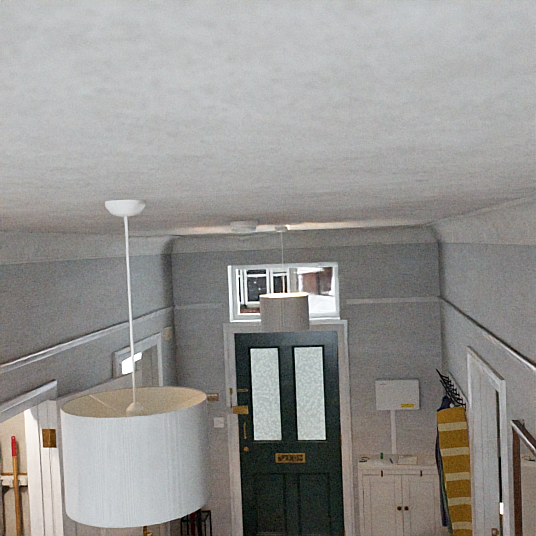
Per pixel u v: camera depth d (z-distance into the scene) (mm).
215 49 391
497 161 1053
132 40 368
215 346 6274
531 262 2718
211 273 6250
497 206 2565
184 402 1725
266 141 749
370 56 420
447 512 4826
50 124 598
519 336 2976
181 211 2120
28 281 3583
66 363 4002
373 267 6080
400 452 6121
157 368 5731
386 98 547
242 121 622
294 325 4528
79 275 4231
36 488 3750
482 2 331
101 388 4125
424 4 330
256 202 1825
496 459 4313
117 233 4475
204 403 1570
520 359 2858
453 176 1285
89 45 373
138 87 475
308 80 475
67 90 475
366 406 6139
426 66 450
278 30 361
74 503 1489
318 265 6295
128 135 672
